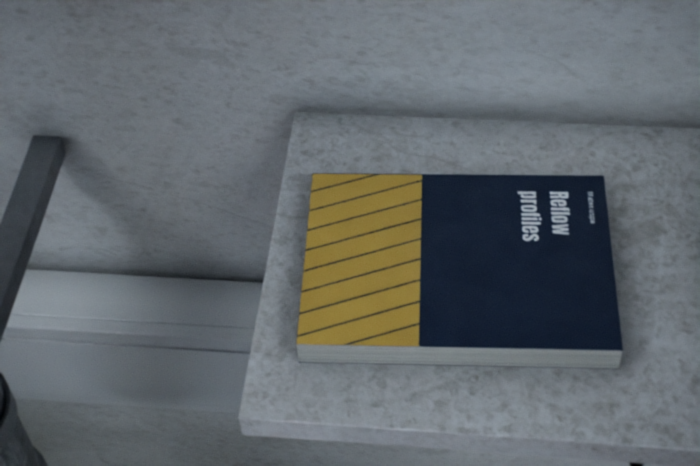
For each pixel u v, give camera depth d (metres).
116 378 1.172
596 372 0.796
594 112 0.938
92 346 1.132
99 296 1.141
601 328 0.791
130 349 1.129
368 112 0.963
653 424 0.769
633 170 0.906
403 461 1.394
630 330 0.815
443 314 0.804
